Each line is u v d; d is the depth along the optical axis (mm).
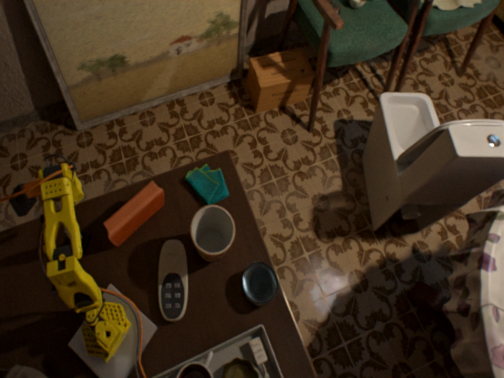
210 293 832
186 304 810
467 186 1432
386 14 1872
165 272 831
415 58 2381
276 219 1889
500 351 931
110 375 742
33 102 2024
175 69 2067
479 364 961
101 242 879
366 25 1834
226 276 849
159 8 1756
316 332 1656
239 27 2013
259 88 2017
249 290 807
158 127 2121
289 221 1885
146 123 2132
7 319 800
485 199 1953
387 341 1643
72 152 2043
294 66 2060
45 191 626
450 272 1781
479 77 2319
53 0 1543
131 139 2084
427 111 1786
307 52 2389
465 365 1004
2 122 2036
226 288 837
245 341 777
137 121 2138
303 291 1734
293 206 1921
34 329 792
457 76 2320
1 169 1991
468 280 1059
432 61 2372
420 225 1861
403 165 1639
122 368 748
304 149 2071
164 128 2119
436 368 1599
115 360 754
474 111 2203
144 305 818
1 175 1975
